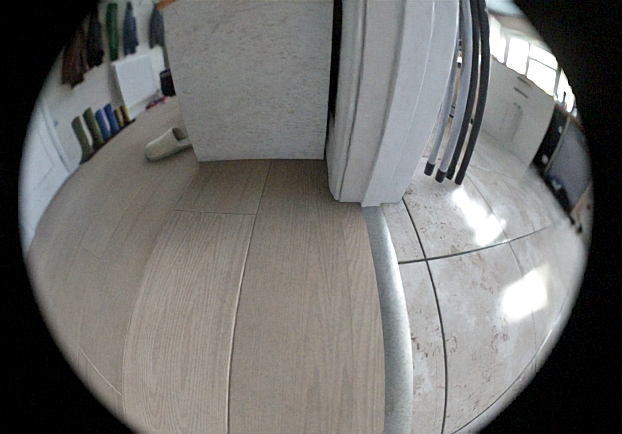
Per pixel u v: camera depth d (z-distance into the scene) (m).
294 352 0.151
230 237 0.259
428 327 0.156
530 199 0.341
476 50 0.120
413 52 0.118
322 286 0.211
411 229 0.271
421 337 0.148
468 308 0.158
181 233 0.257
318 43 0.219
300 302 0.196
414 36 0.103
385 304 0.187
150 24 0.738
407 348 0.140
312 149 0.388
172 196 0.320
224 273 0.217
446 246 0.242
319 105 0.311
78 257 0.162
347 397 0.106
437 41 0.104
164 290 0.184
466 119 0.231
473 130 0.247
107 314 0.118
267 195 0.324
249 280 0.213
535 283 0.124
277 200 0.315
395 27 0.107
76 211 0.262
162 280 0.194
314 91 0.290
